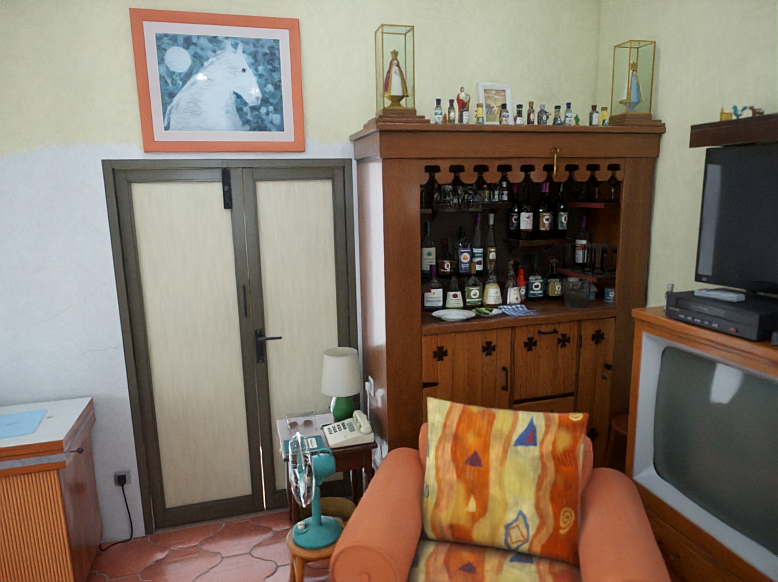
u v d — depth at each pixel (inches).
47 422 89.53
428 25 107.33
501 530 74.39
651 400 84.40
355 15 103.23
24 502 84.02
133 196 99.93
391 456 89.36
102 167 96.29
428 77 109.16
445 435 79.87
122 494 107.22
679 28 96.58
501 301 109.15
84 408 95.29
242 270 107.04
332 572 69.13
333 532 88.92
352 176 108.71
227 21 96.80
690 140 81.06
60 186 94.85
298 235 109.45
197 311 106.68
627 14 108.76
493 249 114.30
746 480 68.92
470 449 77.78
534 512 73.64
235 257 106.38
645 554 64.30
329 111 105.06
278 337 109.06
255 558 102.53
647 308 83.63
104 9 91.99
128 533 108.92
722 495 72.78
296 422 110.12
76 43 91.75
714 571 72.79
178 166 99.64
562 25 115.01
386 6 104.49
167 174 100.27
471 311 103.13
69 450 85.94
